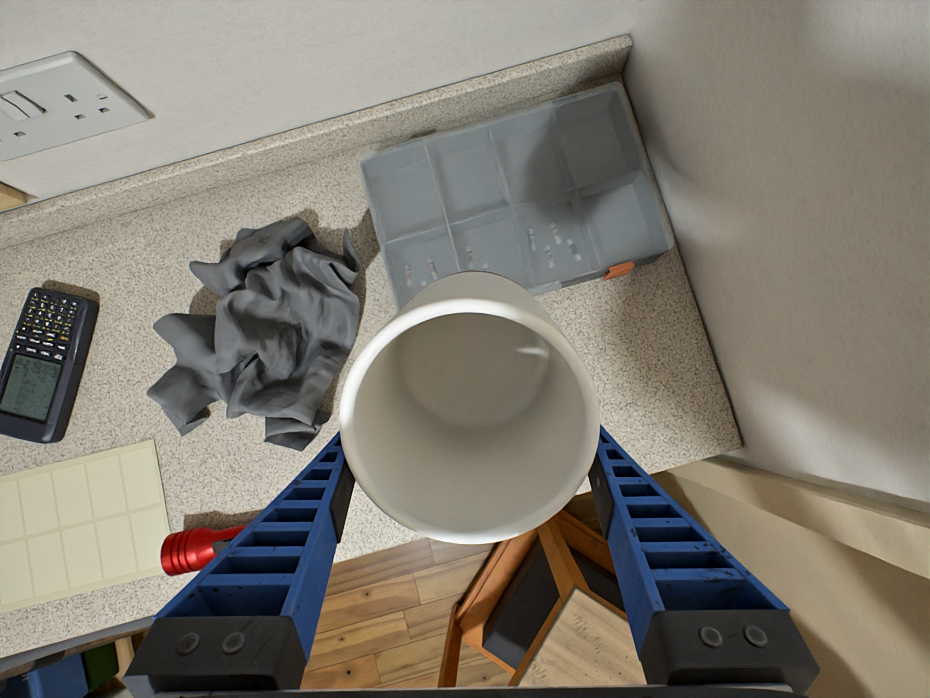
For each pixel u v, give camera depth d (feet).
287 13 1.321
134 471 1.836
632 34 1.785
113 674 4.258
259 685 0.334
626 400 1.813
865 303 1.084
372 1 1.359
